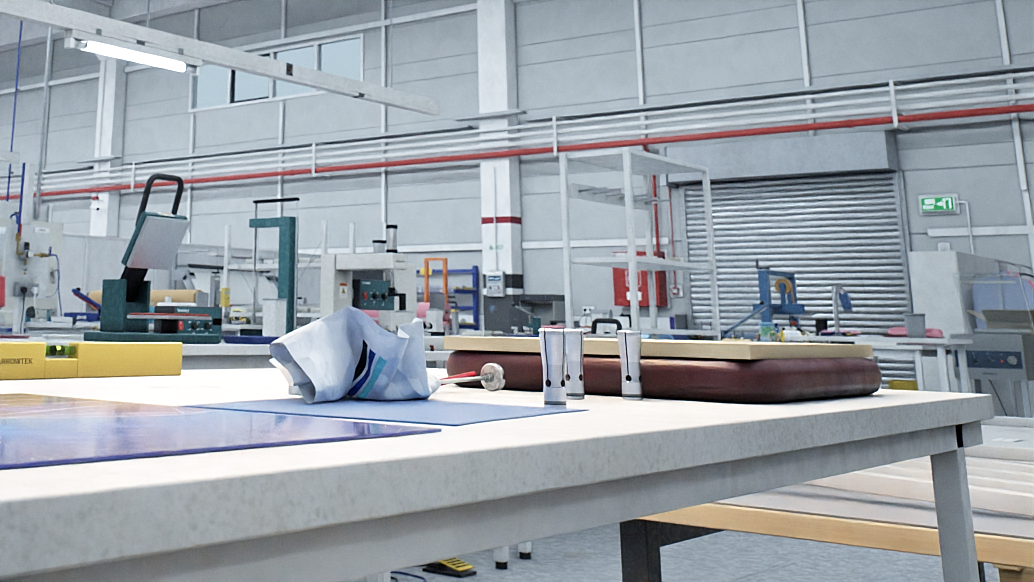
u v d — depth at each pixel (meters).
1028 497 1.844
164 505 0.504
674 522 1.999
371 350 1.058
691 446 0.862
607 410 1.019
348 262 4.791
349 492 0.590
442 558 0.659
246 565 0.553
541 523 0.734
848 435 1.091
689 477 0.885
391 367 1.051
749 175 15.428
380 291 4.983
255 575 0.556
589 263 6.528
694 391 1.176
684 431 0.858
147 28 4.545
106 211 23.718
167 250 4.031
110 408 0.887
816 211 15.138
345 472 0.590
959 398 1.362
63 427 0.722
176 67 4.642
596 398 1.197
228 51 4.849
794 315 11.378
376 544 0.621
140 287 4.074
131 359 1.465
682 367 1.188
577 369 1.173
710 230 6.977
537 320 7.276
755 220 15.613
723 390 1.157
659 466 0.823
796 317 11.745
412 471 0.628
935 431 1.326
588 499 0.778
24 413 0.824
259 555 0.560
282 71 5.070
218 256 17.274
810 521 1.863
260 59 4.981
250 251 18.851
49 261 11.413
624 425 0.860
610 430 0.814
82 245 16.482
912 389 9.856
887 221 14.573
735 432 0.919
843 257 14.818
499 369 1.276
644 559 2.068
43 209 11.665
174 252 4.056
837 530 1.836
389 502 0.610
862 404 1.185
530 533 0.724
